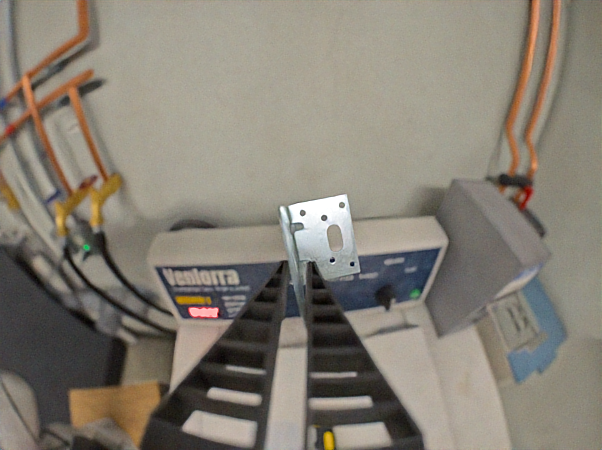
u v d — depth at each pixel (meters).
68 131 0.284
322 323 0.091
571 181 0.301
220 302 0.377
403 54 0.291
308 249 0.172
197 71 0.289
